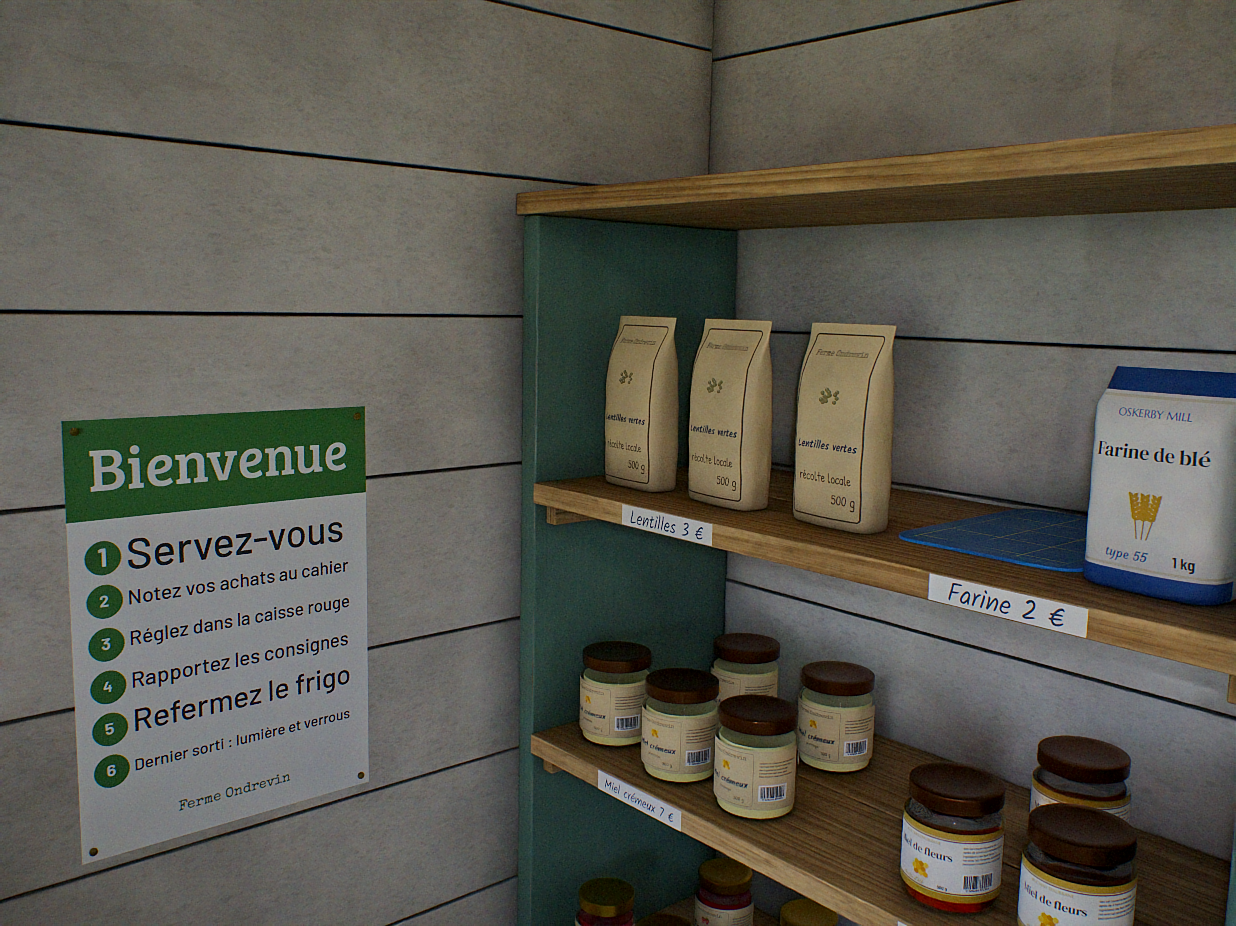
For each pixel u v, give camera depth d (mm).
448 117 1225
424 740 1301
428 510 1267
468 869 1366
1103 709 1137
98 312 1032
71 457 1012
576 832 1395
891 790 1191
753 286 1449
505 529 1341
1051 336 1149
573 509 1234
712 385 1148
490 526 1326
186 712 1109
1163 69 1048
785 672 1457
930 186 878
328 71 1129
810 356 1074
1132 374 856
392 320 1209
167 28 1024
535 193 1243
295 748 1192
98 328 1015
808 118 1363
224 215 1077
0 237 955
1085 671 1150
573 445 1319
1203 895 990
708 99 1476
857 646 1366
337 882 1247
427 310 1236
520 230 1304
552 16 1299
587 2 1329
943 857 940
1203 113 1024
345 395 1183
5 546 986
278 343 1128
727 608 1528
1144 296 1076
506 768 1386
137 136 1030
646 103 1407
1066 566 909
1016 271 1173
